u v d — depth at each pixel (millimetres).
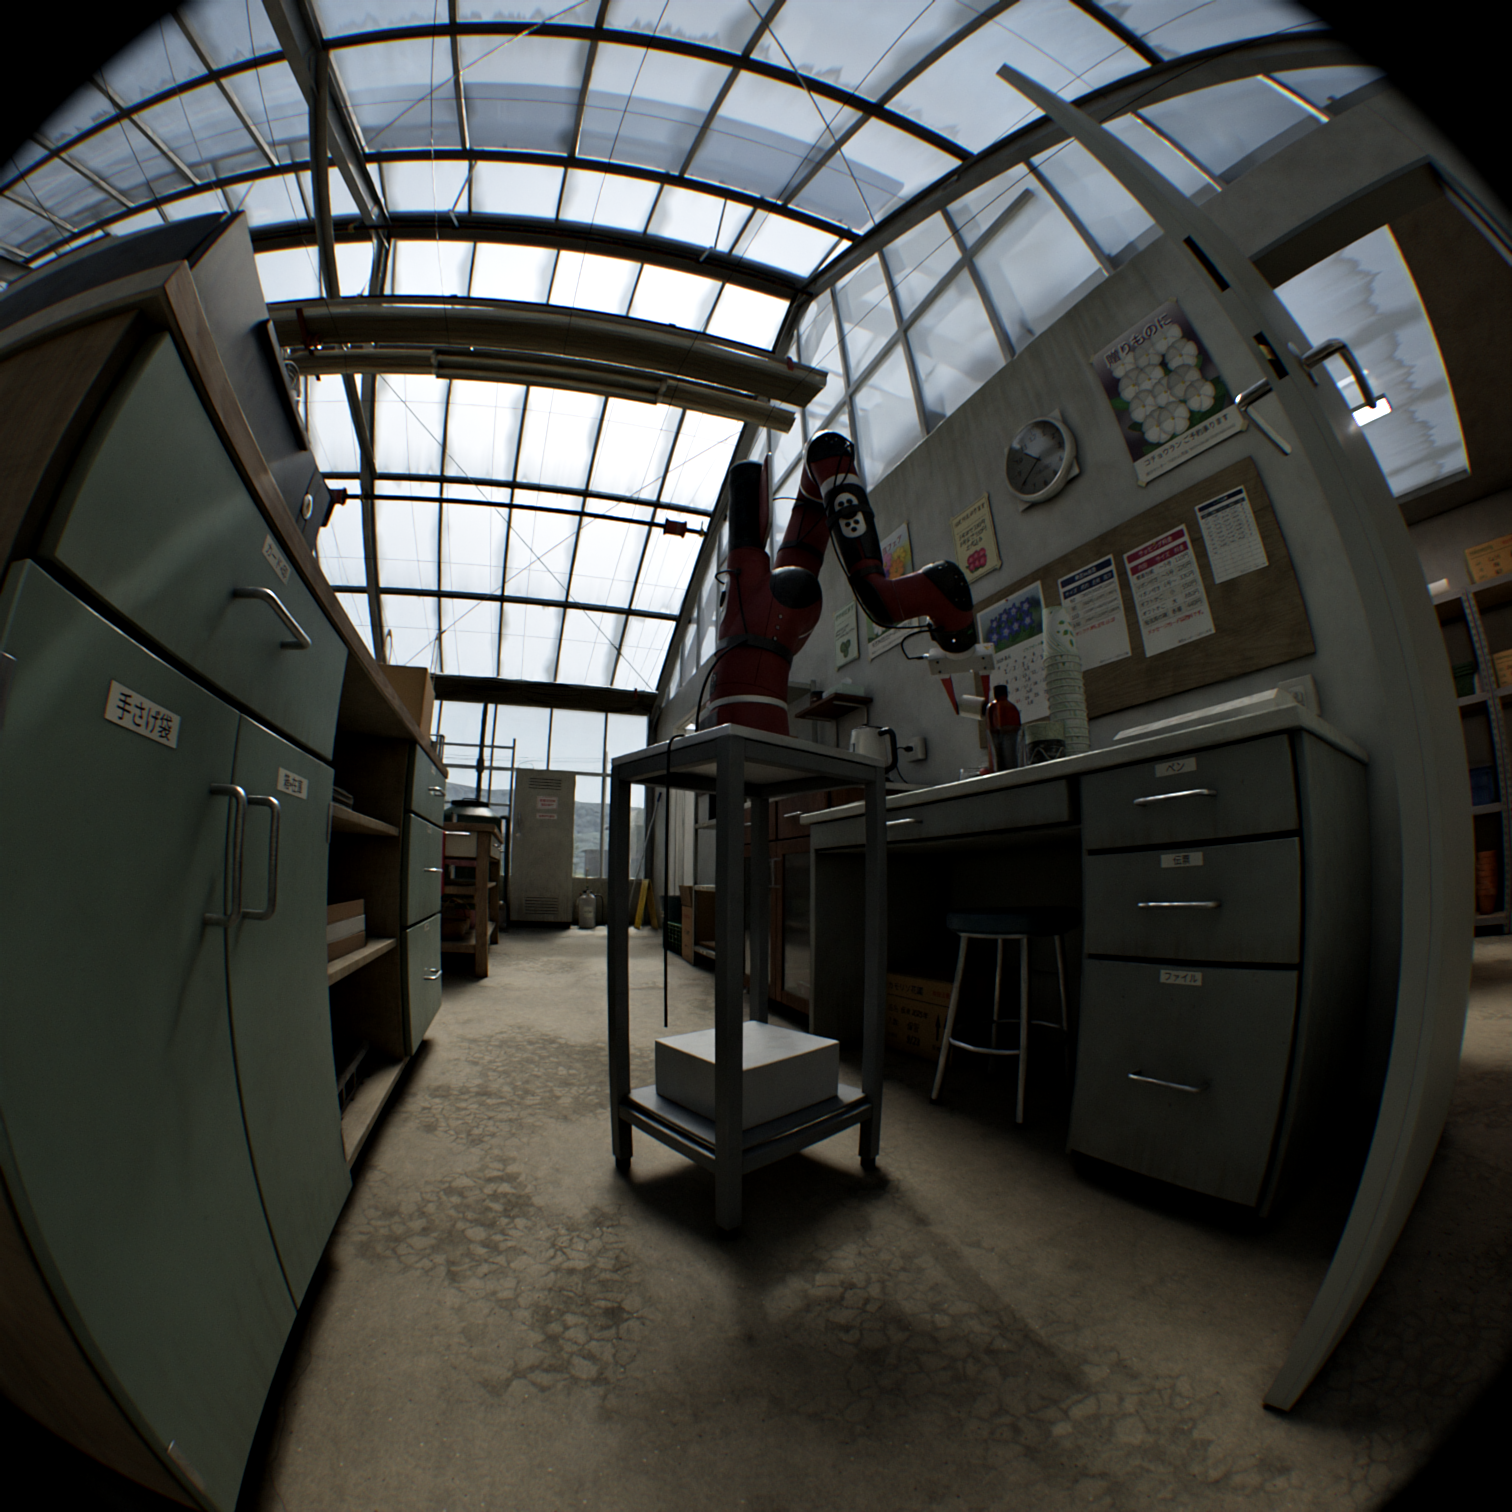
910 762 2187
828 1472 263
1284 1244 382
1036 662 1605
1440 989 193
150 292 118
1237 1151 493
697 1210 773
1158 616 1194
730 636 1000
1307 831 502
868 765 997
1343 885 555
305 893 548
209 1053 297
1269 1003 509
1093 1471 188
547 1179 834
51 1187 89
